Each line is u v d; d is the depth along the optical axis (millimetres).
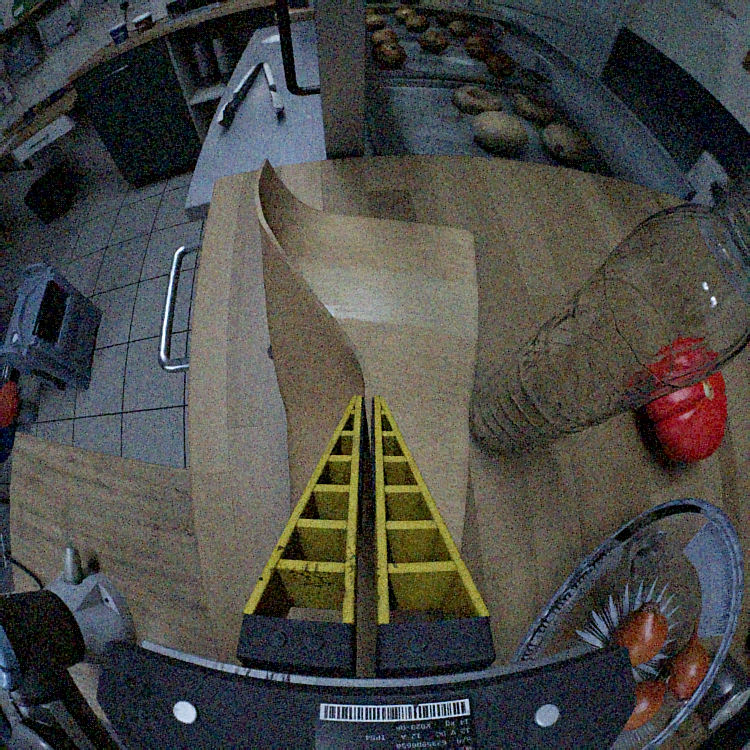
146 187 1521
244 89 435
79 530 305
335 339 175
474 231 305
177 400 1181
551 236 310
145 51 732
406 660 63
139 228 1425
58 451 331
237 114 425
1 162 944
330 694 50
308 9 575
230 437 245
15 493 306
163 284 1324
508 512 235
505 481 241
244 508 231
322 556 108
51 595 203
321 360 187
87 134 1260
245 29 1022
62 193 1387
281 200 262
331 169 326
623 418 257
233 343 266
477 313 265
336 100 265
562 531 230
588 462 246
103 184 1559
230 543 223
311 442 199
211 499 231
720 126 706
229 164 383
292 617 209
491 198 321
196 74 1101
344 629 70
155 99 998
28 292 828
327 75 235
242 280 283
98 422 1140
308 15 589
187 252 314
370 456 163
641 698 130
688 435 202
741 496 234
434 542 103
